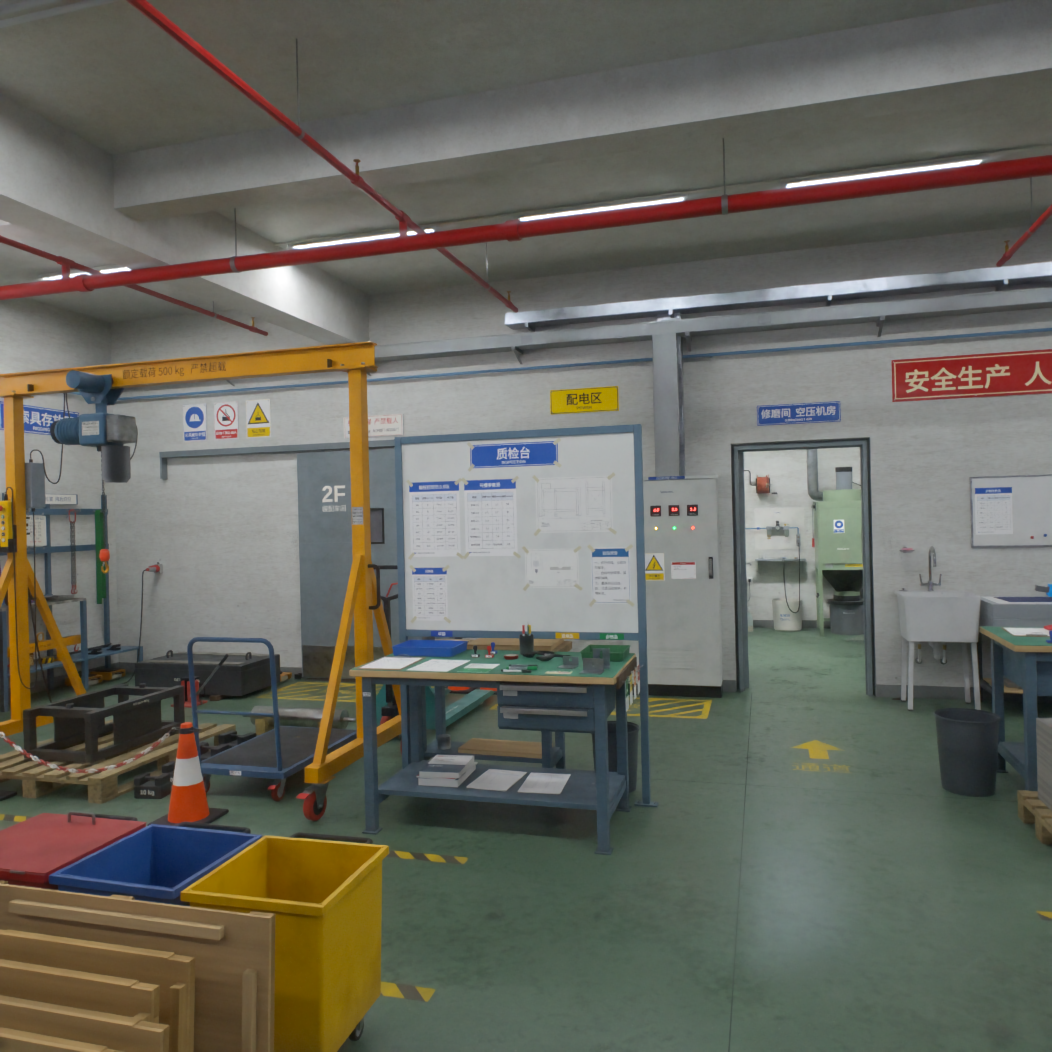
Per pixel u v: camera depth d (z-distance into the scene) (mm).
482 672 3844
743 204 4181
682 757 5134
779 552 10746
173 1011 1696
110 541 8593
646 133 3990
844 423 6721
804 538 10649
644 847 3761
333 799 4513
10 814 4398
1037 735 3900
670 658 6821
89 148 4604
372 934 2418
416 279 7385
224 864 2388
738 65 3823
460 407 7617
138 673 7374
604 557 4363
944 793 4376
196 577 8399
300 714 5875
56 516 7944
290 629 8111
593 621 4382
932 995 2567
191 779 4193
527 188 5401
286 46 3725
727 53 3836
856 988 2614
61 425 5232
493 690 7142
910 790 4435
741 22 3626
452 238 4603
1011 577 6401
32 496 5448
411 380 7747
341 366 4779
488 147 4154
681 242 6551
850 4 3516
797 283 6812
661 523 6834
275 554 8151
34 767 4827
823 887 3320
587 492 4386
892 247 6615
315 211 5712
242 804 4468
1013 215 6121
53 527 7907
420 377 7660
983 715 4509
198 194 4615
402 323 7768
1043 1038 2347
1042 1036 2356
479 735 5770
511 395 7484
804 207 5858
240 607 8262
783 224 6195
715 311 6992
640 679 4306
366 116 4334
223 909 2197
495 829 4022
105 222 4705
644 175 5238
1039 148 4934
